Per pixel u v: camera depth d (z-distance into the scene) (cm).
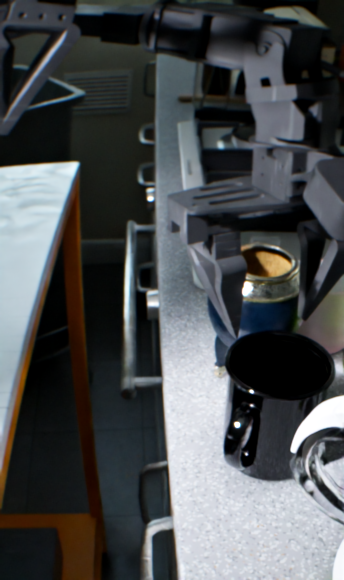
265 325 61.6
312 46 39.7
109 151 214.1
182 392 66.9
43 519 146.2
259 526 57.3
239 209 42.0
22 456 176.8
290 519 58.3
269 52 37.4
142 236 242.0
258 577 53.9
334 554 56.5
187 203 42.2
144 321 223.5
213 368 68.5
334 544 57.2
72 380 199.6
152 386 95.8
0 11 41.1
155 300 91.7
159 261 82.8
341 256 49.6
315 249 52.1
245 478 60.6
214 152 101.3
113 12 39.6
